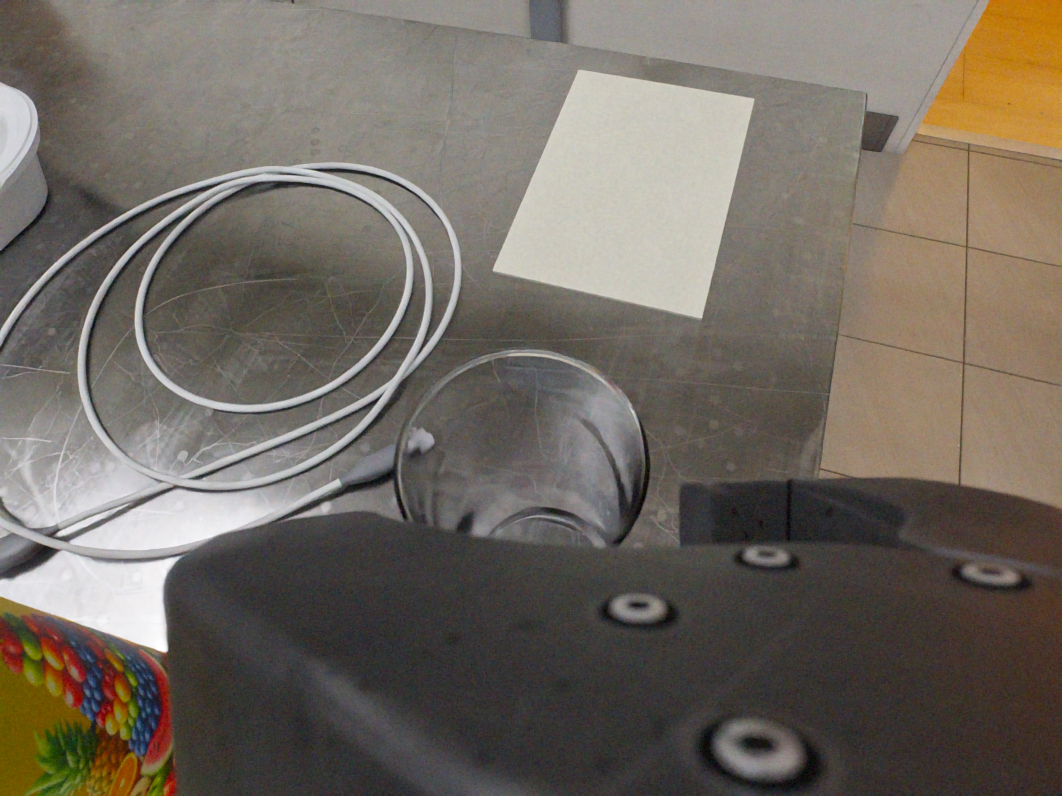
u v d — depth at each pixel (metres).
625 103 0.360
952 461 1.189
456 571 0.053
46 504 0.272
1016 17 1.741
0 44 0.423
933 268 1.383
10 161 0.307
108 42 0.416
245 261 0.326
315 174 0.345
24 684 0.140
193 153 0.364
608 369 0.287
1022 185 1.474
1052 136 1.538
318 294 0.314
